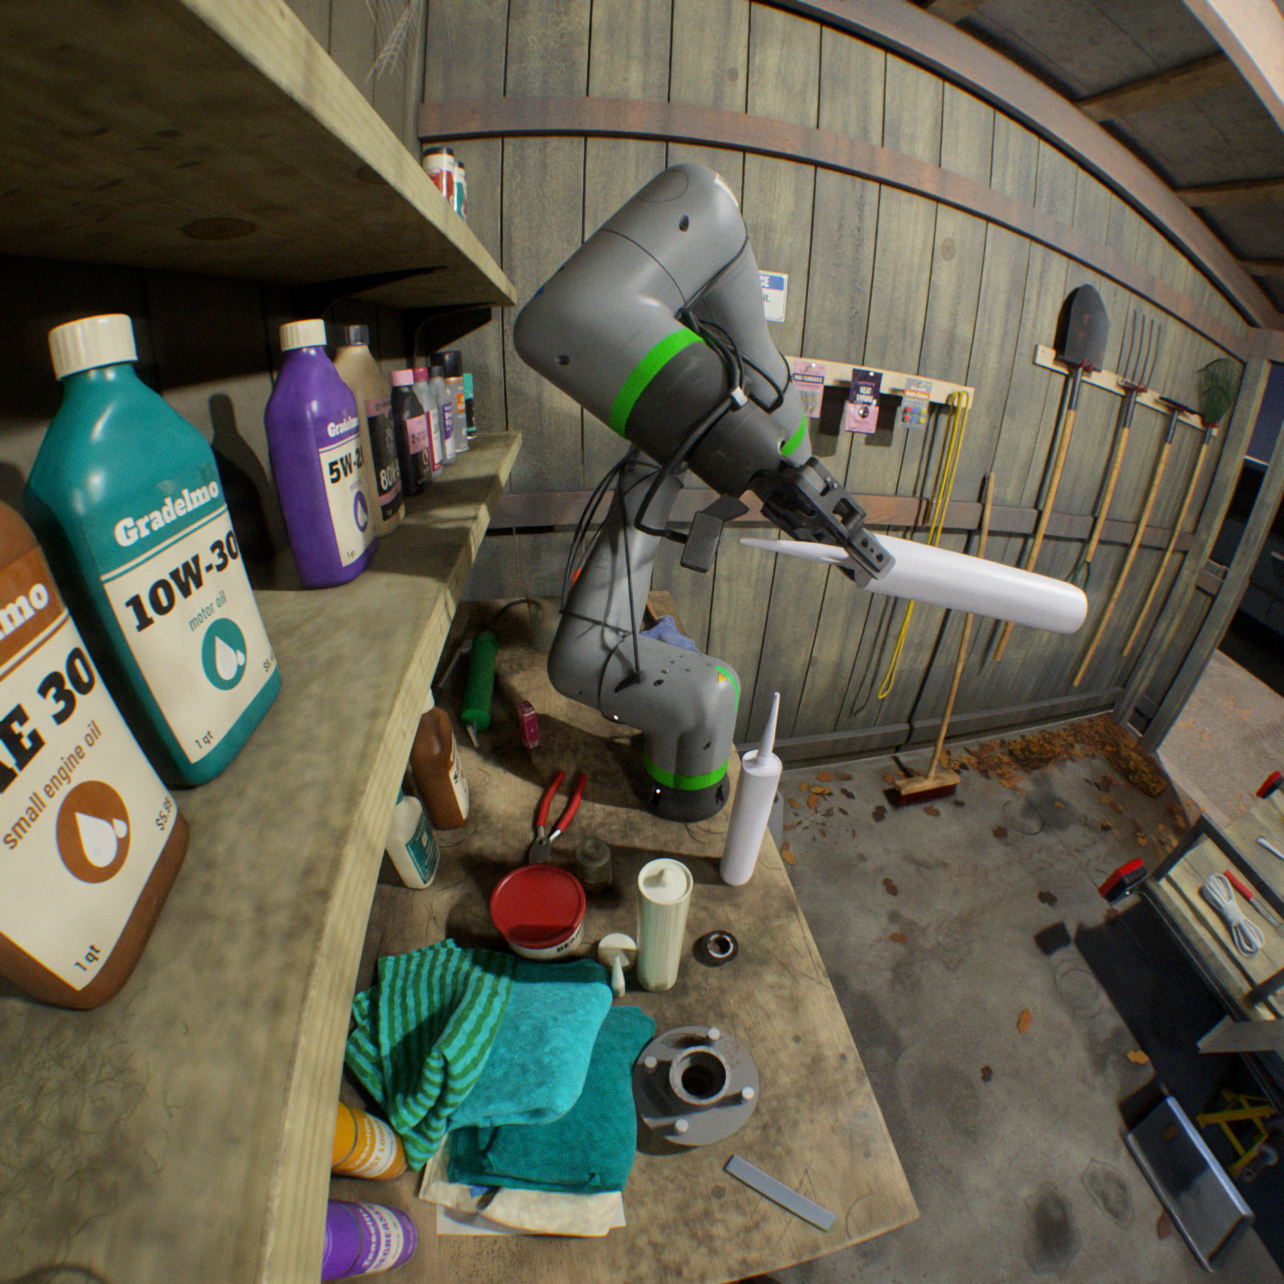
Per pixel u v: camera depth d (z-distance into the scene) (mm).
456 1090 364
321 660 316
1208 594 1793
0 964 78
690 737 695
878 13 656
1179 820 1711
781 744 1949
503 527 1320
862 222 1038
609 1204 319
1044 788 1977
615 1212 328
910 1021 1193
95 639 153
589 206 955
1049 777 2035
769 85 817
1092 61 595
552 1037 424
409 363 945
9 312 131
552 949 546
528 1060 401
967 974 1297
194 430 189
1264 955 719
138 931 129
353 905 189
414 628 356
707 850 734
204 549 203
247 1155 86
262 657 257
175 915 148
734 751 921
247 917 157
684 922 470
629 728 966
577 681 754
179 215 167
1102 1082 899
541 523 1333
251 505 437
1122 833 1704
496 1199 300
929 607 1756
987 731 2240
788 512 377
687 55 759
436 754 657
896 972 1335
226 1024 119
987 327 1224
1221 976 738
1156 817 1751
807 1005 528
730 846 645
